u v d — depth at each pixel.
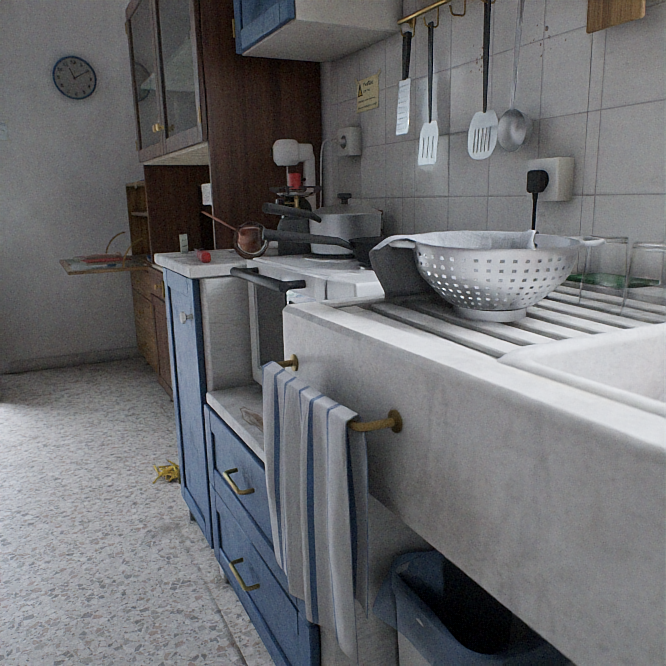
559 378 0.542
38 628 1.544
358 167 1.926
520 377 0.541
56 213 3.812
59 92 3.697
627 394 0.490
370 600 1.063
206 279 1.520
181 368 1.817
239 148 2.015
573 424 0.445
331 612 0.764
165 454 2.582
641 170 1.058
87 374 3.801
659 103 1.015
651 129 1.033
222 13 1.913
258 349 1.526
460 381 0.558
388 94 1.727
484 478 0.542
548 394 0.494
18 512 2.125
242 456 1.316
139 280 3.558
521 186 1.314
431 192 1.602
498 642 1.135
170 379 2.945
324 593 0.770
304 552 0.775
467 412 0.552
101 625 1.550
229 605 1.616
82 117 3.777
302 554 0.821
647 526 0.397
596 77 1.116
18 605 1.634
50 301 3.890
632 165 1.072
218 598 1.645
